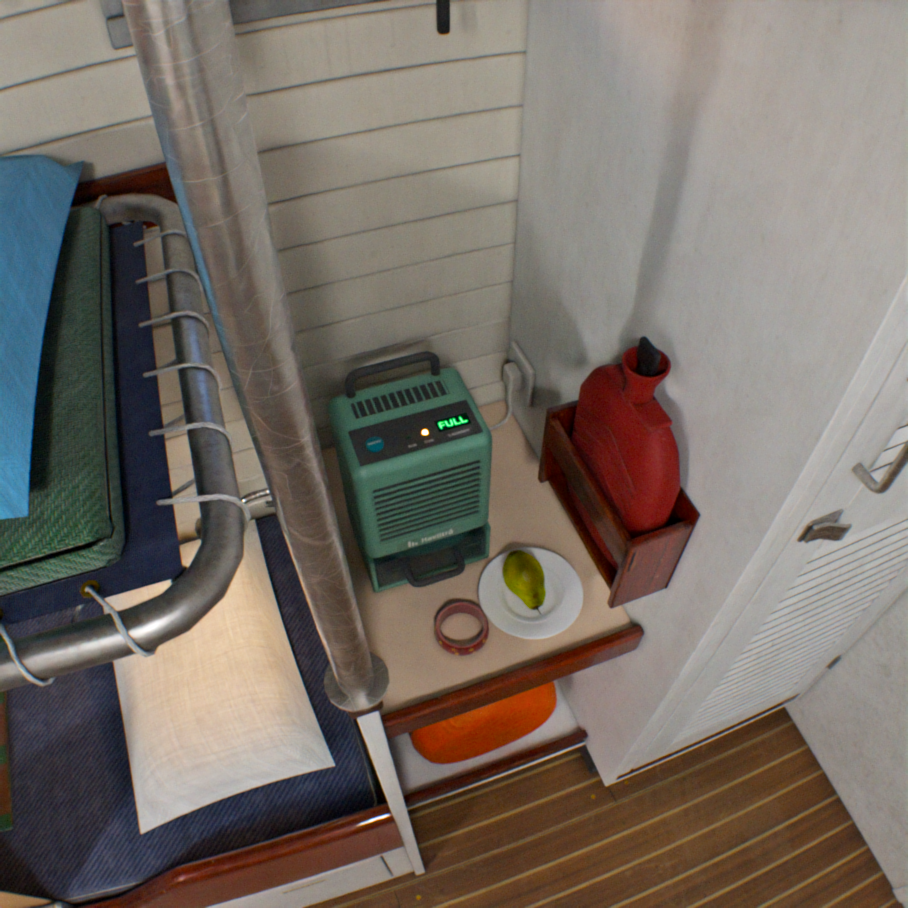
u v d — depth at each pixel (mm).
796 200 522
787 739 1530
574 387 1041
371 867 1150
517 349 1208
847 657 1323
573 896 1336
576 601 1073
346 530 1183
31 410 467
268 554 1293
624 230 783
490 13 823
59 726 1077
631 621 1069
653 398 780
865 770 1331
